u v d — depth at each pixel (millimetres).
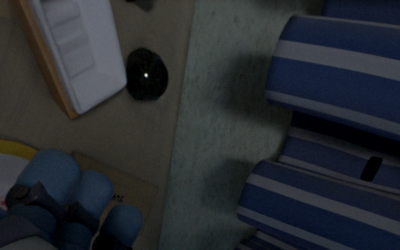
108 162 464
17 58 300
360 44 257
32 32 272
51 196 87
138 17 401
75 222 101
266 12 437
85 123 399
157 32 440
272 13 434
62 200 91
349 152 427
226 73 497
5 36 284
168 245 702
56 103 354
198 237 647
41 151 90
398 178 409
